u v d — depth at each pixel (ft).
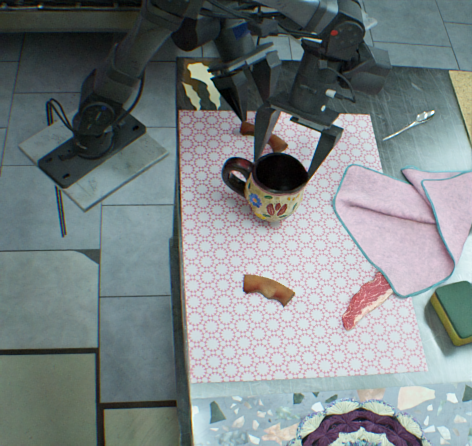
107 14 6.490
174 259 6.213
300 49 9.568
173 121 8.395
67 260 7.101
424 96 5.179
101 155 4.123
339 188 4.527
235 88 4.310
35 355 6.491
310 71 3.931
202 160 4.396
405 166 4.764
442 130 5.037
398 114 5.017
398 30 10.270
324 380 3.832
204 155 4.420
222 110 4.654
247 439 3.551
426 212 4.553
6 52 8.349
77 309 6.853
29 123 7.871
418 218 4.512
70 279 7.000
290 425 3.647
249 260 4.104
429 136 4.975
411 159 4.820
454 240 4.490
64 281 6.971
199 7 3.428
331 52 3.817
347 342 3.982
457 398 3.962
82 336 6.721
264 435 3.585
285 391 3.743
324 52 3.846
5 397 6.197
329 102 4.920
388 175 4.684
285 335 3.912
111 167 4.162
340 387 3.833
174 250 6.260
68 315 6.794
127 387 6.578
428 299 4.265
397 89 5.151
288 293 3.995
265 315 3.945
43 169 4.006
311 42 3.943
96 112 3.834
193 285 3.931
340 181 4.570
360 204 4.443
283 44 9.545
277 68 4.378
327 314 4.044
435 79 5.308
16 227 7.139
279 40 9.570
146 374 6.696
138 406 6.514
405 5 10.636
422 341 4.105
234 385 3.690
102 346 6.725
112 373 6.610
